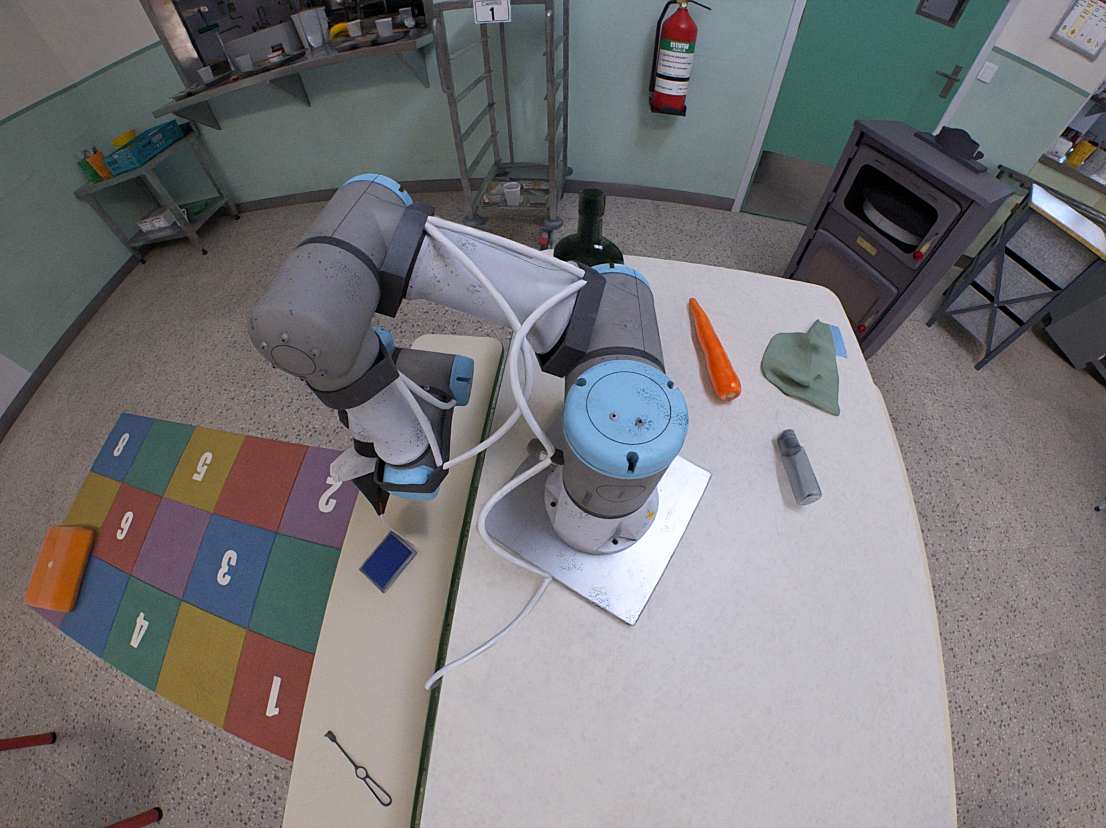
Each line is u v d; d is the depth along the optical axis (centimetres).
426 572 66.2
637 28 124.9
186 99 124.4
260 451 120.6
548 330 32.0
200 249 189.7
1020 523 99.5
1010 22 76.9
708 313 61.3
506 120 169.7
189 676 80.2
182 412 130.8
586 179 195.5
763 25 112.9
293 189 206.4
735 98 143.7
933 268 81.8
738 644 36.4
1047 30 72.6
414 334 147.7
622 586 39.2
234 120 161.2
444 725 32.7
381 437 32.9
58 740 62.5
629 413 26.3
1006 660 76.3
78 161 135.1
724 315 61.2
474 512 44.9
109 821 54.3
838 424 50.3
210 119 154.8
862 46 107.6
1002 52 86.6
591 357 30.8
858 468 46.6
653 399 26.8
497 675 35.6
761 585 39.6
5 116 94.7
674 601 39.3
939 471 113.4
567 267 29.7
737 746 30.8
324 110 162.7
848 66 116.6
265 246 191.0
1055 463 111.5
